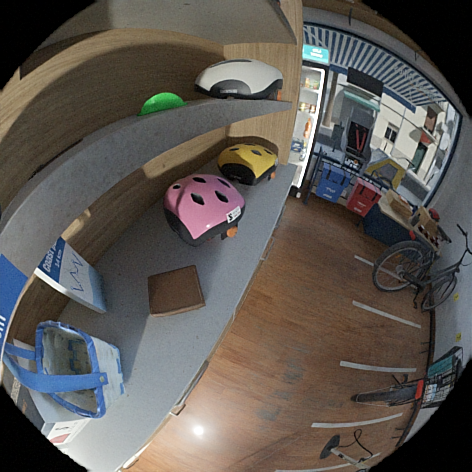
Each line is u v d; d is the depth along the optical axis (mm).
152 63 199
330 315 1000
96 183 64
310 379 705
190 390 227
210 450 351
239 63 219
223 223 318
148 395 161
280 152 621
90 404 76
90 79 111
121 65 143
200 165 619
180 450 321
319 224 1625
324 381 670
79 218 254
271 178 569
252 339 946
